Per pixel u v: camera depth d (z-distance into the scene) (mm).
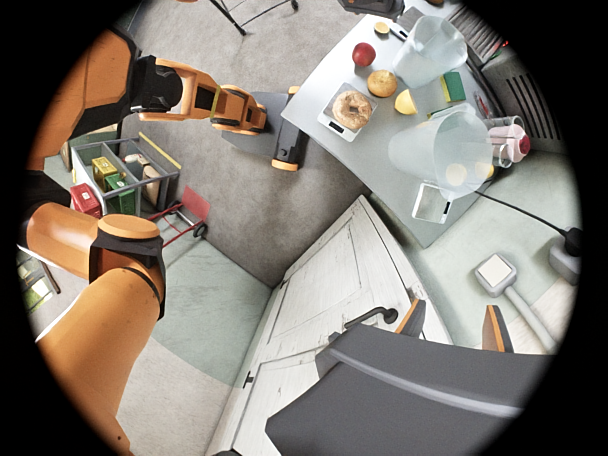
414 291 349
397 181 378
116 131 1133
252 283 1830
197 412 629
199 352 976
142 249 112
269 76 883
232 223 1593
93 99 77
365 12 113
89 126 101
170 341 883
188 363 860
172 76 226
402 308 350
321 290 822
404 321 76
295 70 839
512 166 220
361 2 79
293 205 1379
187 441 425
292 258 1658
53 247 62
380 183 392
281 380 534
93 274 81
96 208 663
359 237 818
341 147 370
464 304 244
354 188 1209
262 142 1010
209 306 1314
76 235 85
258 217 1501
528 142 121
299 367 520
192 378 797
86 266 93
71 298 450
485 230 272
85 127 94
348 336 64
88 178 612
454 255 339
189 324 1080
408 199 393
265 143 1010
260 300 1735
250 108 674
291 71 846
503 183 247
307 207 1364
